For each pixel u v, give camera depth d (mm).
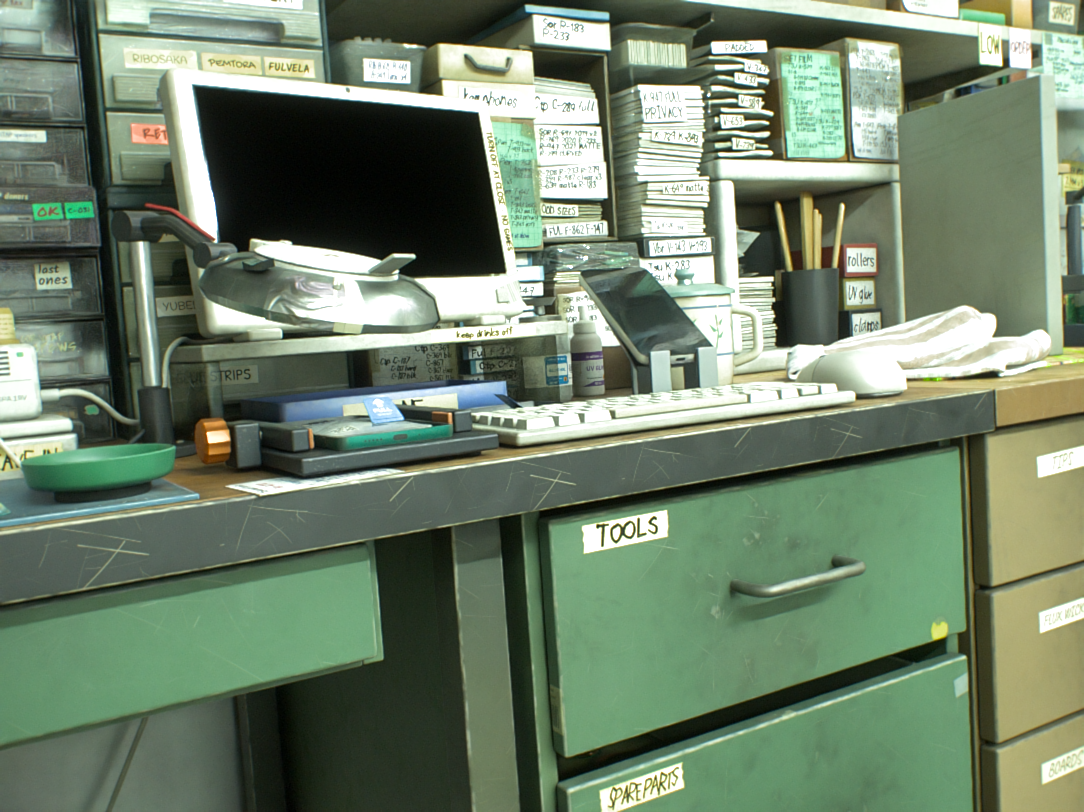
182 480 625
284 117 837
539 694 686
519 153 1074
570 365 1029
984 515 883
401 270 887
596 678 688
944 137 1255
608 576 690
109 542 510
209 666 560
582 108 1162
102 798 1137
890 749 836
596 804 691
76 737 1122
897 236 1367
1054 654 931
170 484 587
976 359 993
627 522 696
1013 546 897
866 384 834
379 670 918
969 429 837
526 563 678
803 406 768
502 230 966
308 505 561
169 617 548
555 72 1230
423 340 855
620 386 1150
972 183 1223
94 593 530
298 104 847
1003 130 1175
